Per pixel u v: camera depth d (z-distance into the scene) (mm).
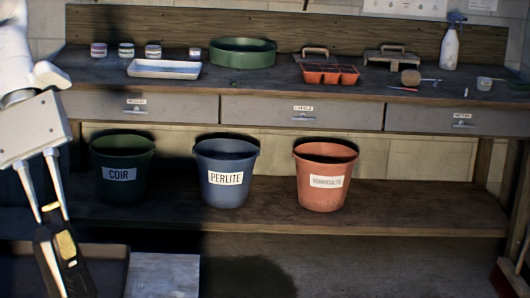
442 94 3328
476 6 3851
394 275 3627
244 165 3554
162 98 3209
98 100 3192
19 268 1781
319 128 3313
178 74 3254
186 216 3525
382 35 3851
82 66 3378
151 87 3161
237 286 3445
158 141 3985
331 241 3923
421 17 3858
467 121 3338
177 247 3751
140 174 3562
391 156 4103
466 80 3591
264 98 3240
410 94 3289
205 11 3750
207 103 3230
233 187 3581
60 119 1095
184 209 3593
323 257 3756
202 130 3981
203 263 3621
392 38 3860
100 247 1860
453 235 3601
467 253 3879
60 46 3779
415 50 3889
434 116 3319
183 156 4022
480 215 3738
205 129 3981
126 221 3449
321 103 3265
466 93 3317
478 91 3421
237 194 3612
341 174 3594
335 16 3803
